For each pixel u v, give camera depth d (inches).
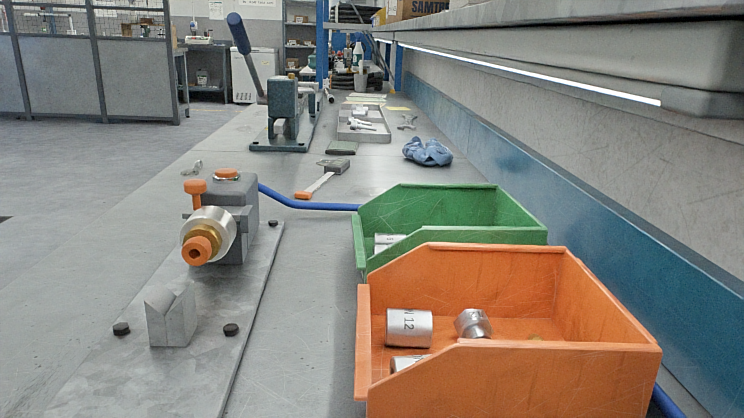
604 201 19.56
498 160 32.48
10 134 202.60
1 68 223.49
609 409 11.68
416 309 15.59
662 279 15.56
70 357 14.68
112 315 16.88
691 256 14.76
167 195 29.02
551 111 26.35
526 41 9.96
